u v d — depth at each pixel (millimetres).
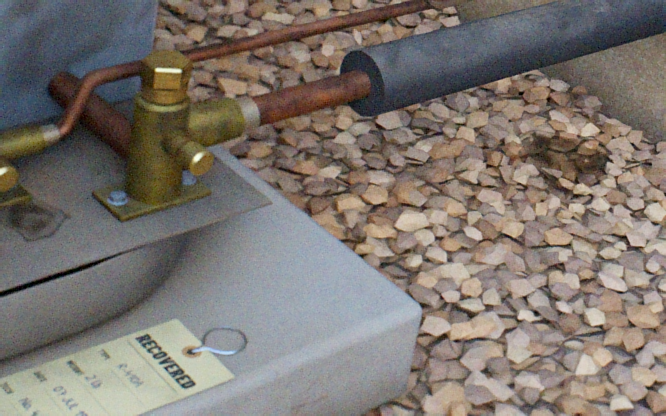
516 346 1043
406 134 1272
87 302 823
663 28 1179
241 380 843
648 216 1247
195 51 911
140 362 834
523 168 1256
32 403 788
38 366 813
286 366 865
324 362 886
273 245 961
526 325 1069
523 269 1138
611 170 1292
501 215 1191
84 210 854
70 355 827
